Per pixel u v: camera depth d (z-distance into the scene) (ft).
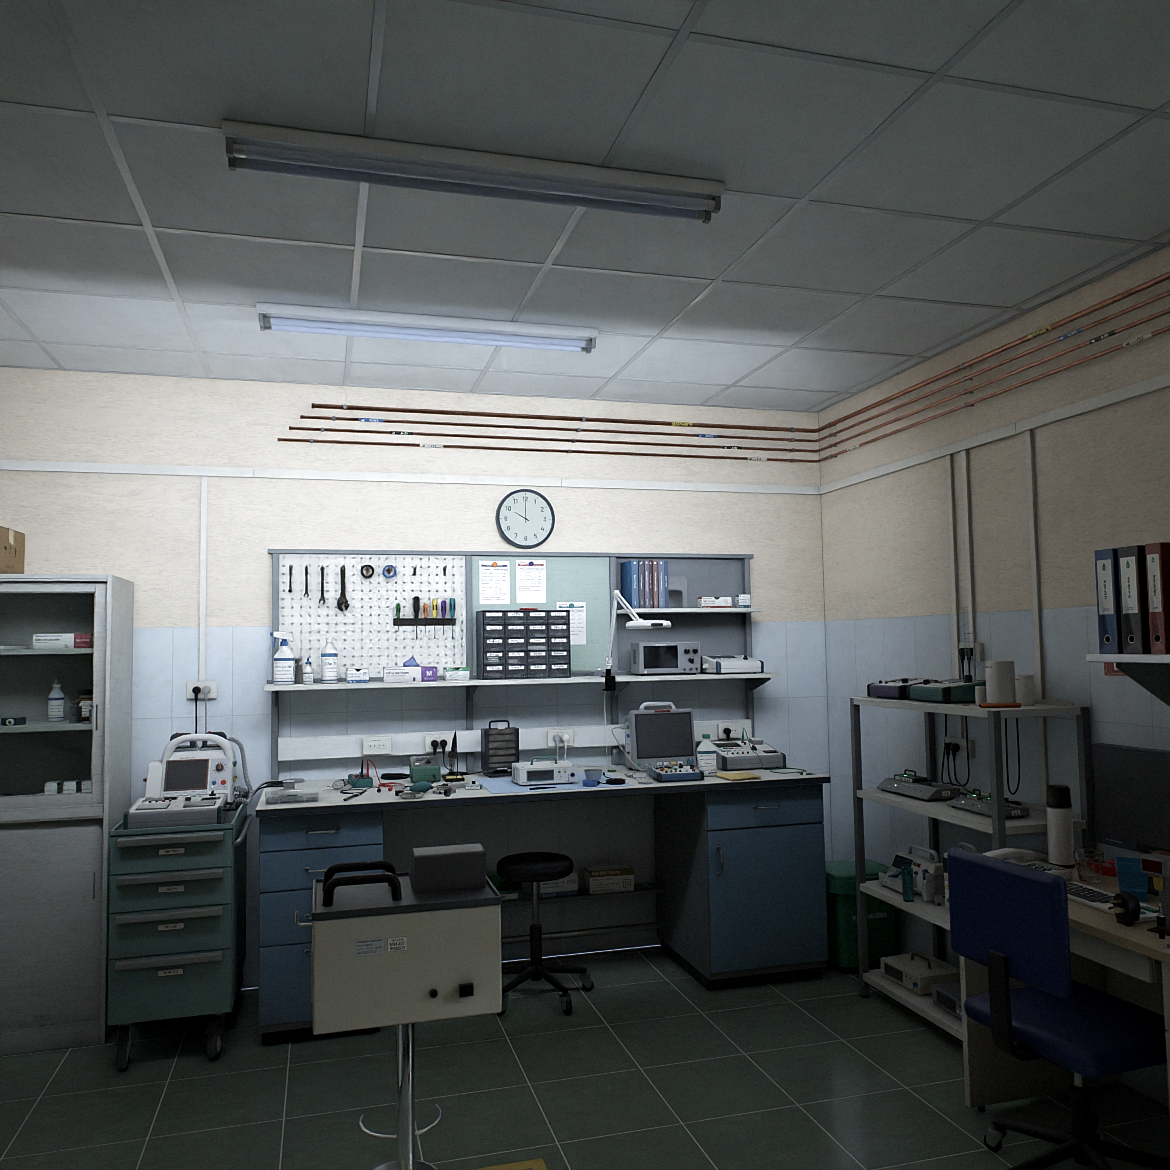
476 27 6.205
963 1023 9.823
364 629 14.315
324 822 11.879
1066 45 6.490
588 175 8.008
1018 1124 8.793
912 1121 9.597
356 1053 11.417
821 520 16.649
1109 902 8.085
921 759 13.852
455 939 6.719
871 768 15.112
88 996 11.889
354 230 9.187
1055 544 11.335
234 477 14.078
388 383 14.513
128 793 13.236
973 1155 8.948
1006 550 12.146
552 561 15.172
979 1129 9.420
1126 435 10.337
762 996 13.049
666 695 15.656
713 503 16.112
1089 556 10.833
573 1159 8.987
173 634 13.709
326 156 7.443
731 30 6.278
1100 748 9.854
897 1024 12.026
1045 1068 9.986
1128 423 10.312
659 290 10.872
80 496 13.506
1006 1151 9.008
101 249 9.532
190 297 10.862
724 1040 11.624
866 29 6.289
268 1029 11.601
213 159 7.821
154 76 6.678
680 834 14.217
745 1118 9.711
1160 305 9.920
